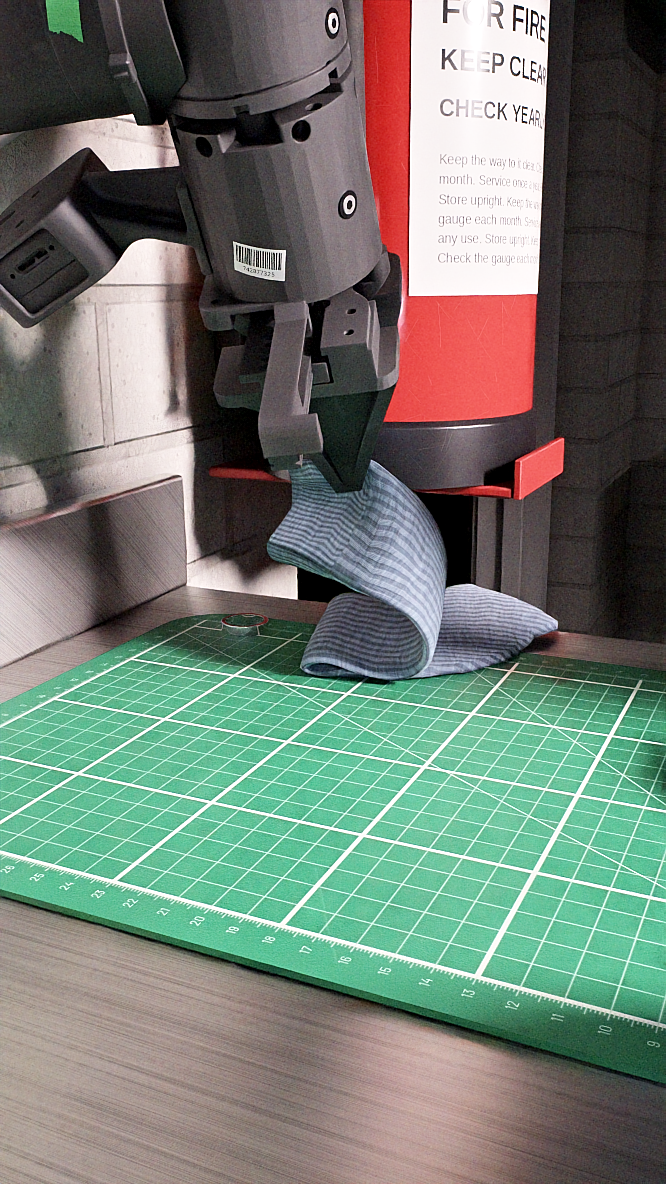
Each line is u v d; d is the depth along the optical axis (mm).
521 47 507
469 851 302
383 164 502
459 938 262
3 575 448
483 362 536
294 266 332
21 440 475
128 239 344
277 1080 219
